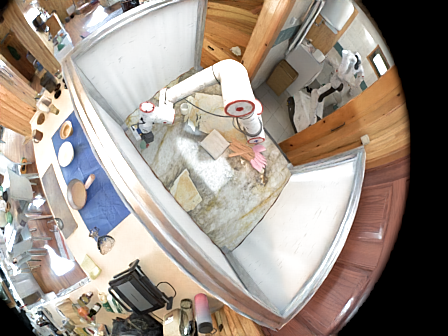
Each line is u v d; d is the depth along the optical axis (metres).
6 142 1.710
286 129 1.743
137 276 0.510
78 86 0.282
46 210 1.438
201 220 0.831
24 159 1.501
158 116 0.673
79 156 0.728
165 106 0.687
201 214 0.839
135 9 0.374
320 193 0.477
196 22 0.670
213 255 0.498
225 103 0.444
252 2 1.179
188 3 0.505
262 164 0.866
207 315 0.378
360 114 0.367
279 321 0.141
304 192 0.614
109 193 0.685
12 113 0.524
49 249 1.278
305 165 0.729
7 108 0.441
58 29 1.929
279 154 0.924
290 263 0.353
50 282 1.072
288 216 0.605
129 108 0.922
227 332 0.301
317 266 0.227
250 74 1.018
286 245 0.457
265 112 1.793
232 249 0.783
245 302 0.182
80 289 0.515
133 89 0.812
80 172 0.707
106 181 0.699
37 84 2.061
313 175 0.628
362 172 0.230
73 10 2.765
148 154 0.920
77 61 0.393
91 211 0.659
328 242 0.256
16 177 0.903
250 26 1.346
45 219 1.401
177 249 0.209
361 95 0.301
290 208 0.644
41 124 0.787
